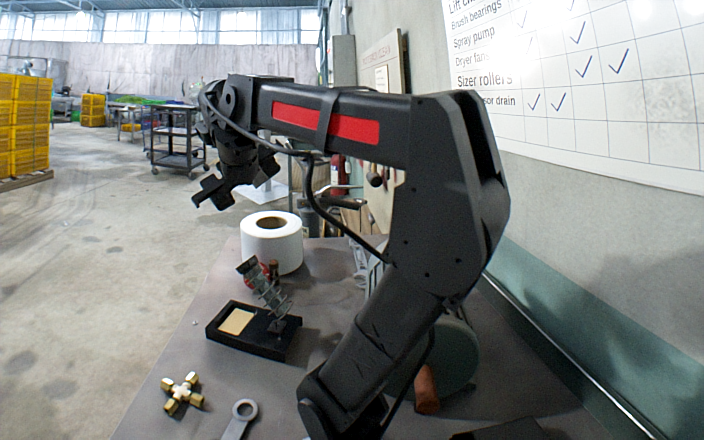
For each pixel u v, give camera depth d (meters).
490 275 0.379
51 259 1.180
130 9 10.320
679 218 0.120
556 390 0.138
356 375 0.131
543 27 0.344
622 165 0.193
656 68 0.172
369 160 0.180
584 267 0.204
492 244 0.109
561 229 0.259
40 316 0.717
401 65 0.956
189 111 3.664
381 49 1.210
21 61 9.379
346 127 0.200
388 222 0.972
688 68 0.139
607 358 0.123
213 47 9.739
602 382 0.108
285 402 0.194
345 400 0.127
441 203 0.123
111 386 0.509
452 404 0.166
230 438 0.137
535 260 0.287
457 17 0.613
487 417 0.137
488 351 0.234
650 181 0.157
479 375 0.198
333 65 2.101
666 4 0.163
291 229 0.565
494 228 0.117
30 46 9.603
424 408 0.136
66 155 3.583
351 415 0.118
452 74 0.632
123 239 1.686
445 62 0.688
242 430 0.148
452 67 0.634
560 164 0.284
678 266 0.105
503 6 0.442
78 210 1.970
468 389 0.180
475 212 0.113
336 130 0.206
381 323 0.135
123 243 1.629
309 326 0.345
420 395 0.148
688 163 0.124
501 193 0.147
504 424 0.114
